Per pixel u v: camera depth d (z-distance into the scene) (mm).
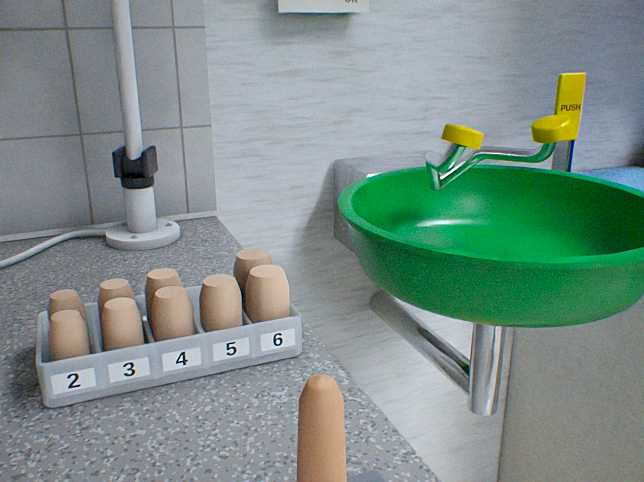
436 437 970
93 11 597
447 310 490
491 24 779
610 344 783
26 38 583
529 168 694
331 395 222
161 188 675
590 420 833
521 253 646
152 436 338
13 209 625
